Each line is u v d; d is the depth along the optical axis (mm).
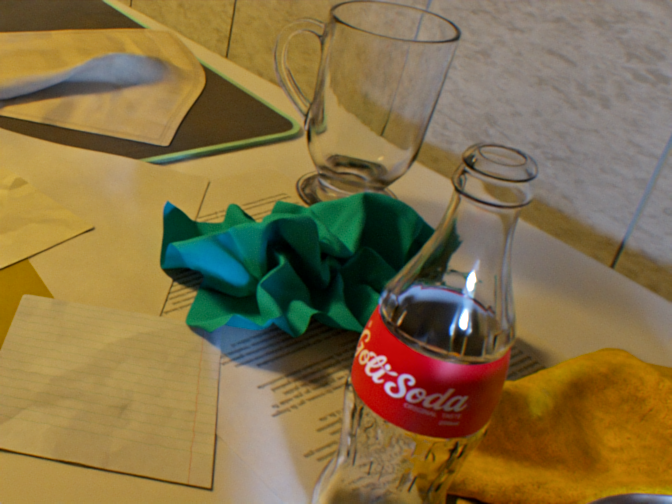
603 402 423
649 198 607
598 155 632
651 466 389
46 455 391
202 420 414
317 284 497
